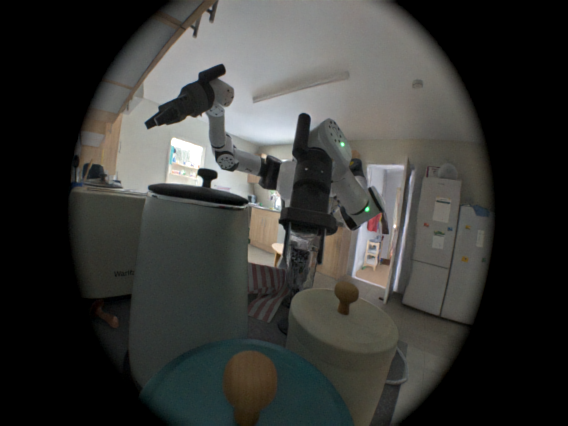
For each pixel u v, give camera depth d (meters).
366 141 3.732
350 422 0.076
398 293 3.226
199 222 0.171
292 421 0.076
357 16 1.261
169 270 0.165
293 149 0.416
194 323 0.169
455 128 2.414
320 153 0.411
